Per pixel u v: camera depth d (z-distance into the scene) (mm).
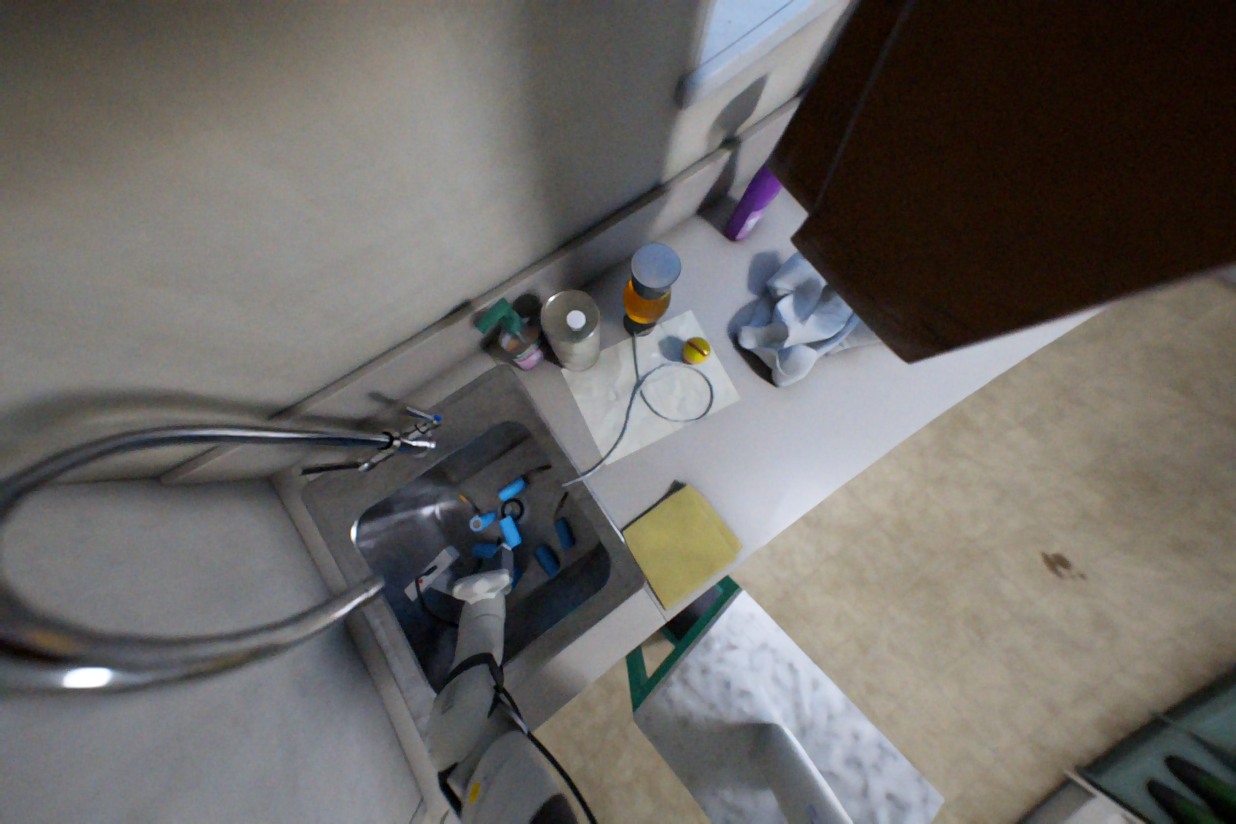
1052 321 202
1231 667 1311
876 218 236
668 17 282
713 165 471
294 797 336
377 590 260
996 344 530
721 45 341
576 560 652
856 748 549
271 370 340
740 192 573
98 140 181
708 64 338
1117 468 1415
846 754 547
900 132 204
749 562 1329
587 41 257
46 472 166
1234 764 1199
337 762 372
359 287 314
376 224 274
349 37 190
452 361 497
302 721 365
